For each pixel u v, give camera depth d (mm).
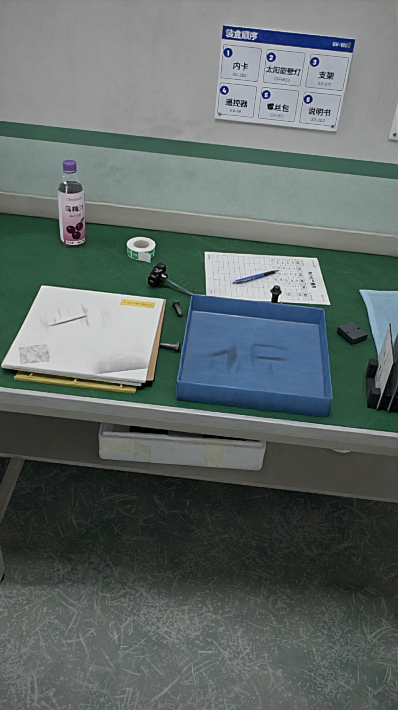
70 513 1996
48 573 1839
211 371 1386
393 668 1709
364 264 1770
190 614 1779
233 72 1559
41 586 1808
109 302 1502
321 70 1540
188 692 1624
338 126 1622
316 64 1532
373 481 1900
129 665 1663
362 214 1761
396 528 2046
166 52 1548
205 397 1306
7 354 1357
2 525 1945
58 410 1369
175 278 1649
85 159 1729
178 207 1793
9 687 1601
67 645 1690
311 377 1396
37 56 1578
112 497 2053
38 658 1659
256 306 1521
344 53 1513
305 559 1937
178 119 1644
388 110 1588
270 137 1653
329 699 1637
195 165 1715
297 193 1739
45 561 1867
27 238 1739
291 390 1361
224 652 1707
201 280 1652
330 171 1694
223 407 1313
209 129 1653
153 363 1366
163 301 1528
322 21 1479
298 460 1939
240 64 1546
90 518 1988
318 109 1596
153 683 1634
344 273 1728
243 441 1843
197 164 1712
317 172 1699
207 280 1653
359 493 1863
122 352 1372
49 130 1689
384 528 2043
